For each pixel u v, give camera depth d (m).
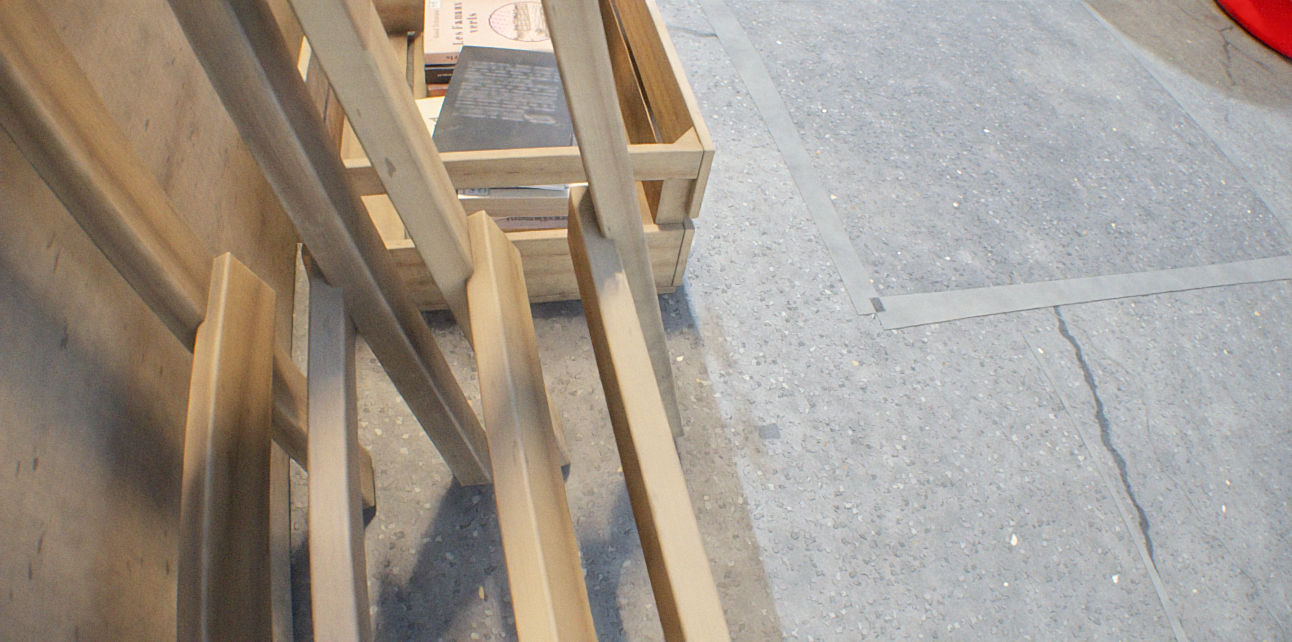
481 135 0.608
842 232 0.749
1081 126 0.945
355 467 0.313
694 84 0.868
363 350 0.603
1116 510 0.593
